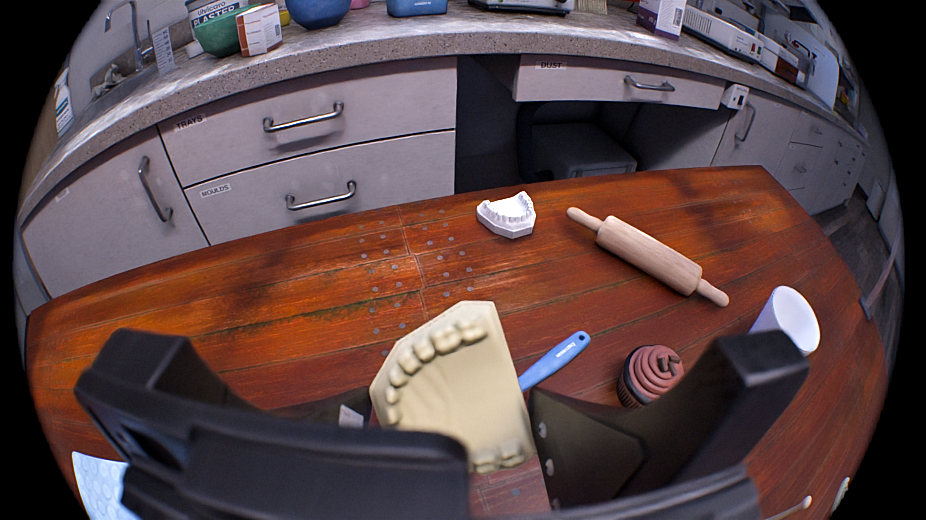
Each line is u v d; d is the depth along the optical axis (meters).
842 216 1.927
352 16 0.565
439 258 0.430
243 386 0.311
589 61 0.548
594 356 0.348
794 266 0.444
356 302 0.385
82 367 0.282
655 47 0.527
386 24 0.484
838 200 1.757
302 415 0.082
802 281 0.422
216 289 0.388
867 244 1.718
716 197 0.551
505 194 0.515
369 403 0.145
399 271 0.416
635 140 1.178
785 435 0.263
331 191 0.602
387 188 0.635
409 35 0.431
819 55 0.769
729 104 0.674
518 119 1.063
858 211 2.111
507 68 0.581
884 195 1.749
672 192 0.547
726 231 0.489
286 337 0.352
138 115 0.348
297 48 0.409
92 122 0.374
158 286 0.385
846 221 1.886
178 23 0.633
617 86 0.600
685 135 0.942
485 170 1.444
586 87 0.588
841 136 1.078
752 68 0.699
